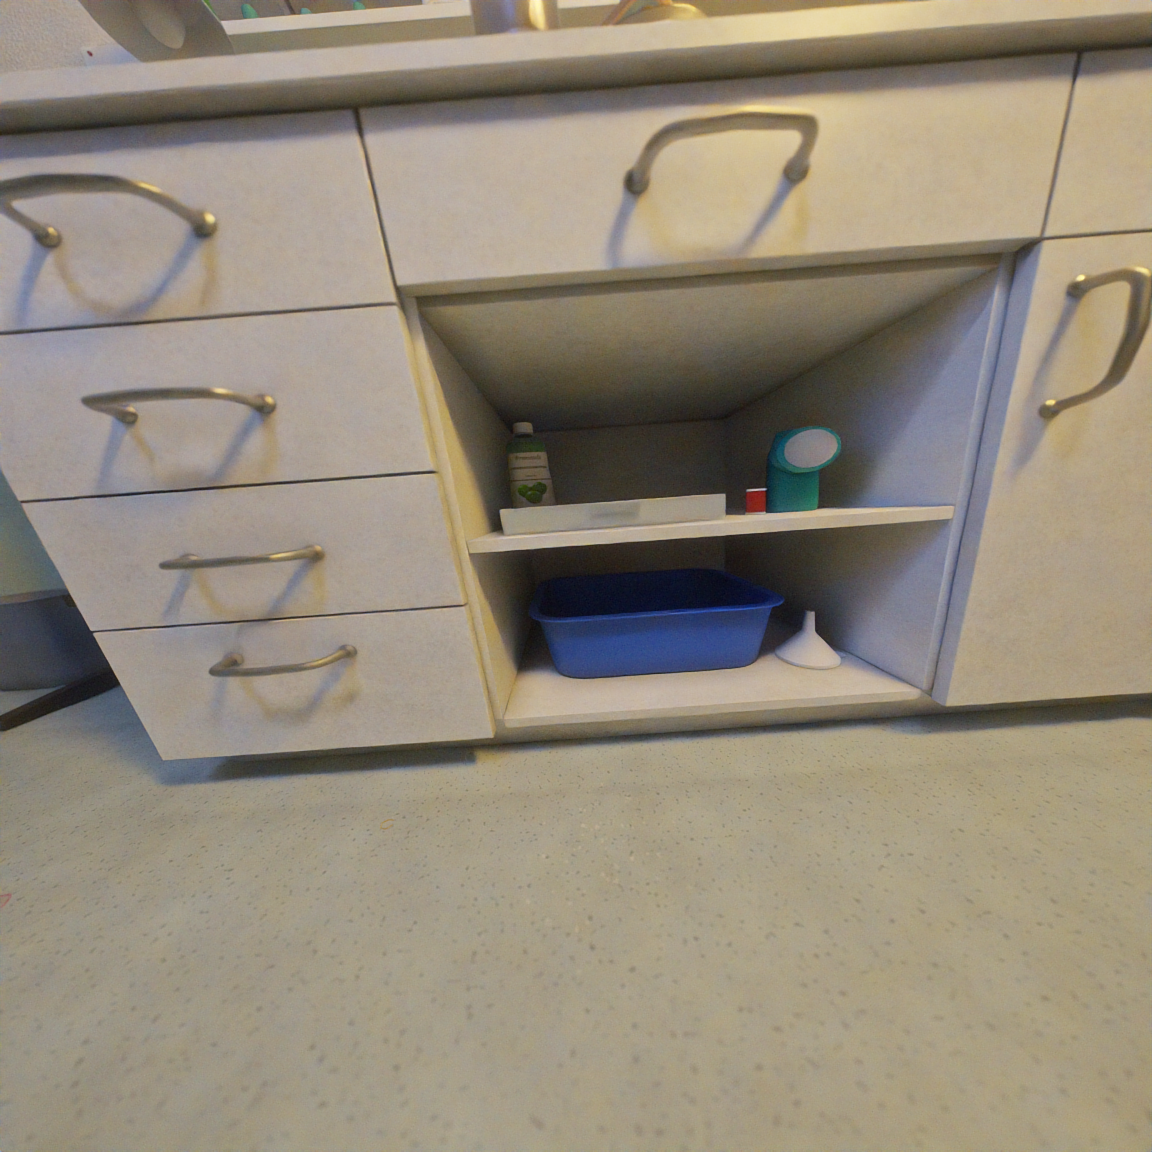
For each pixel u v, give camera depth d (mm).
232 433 323
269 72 244
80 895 331
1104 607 385
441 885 317
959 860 307
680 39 243
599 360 455
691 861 322
